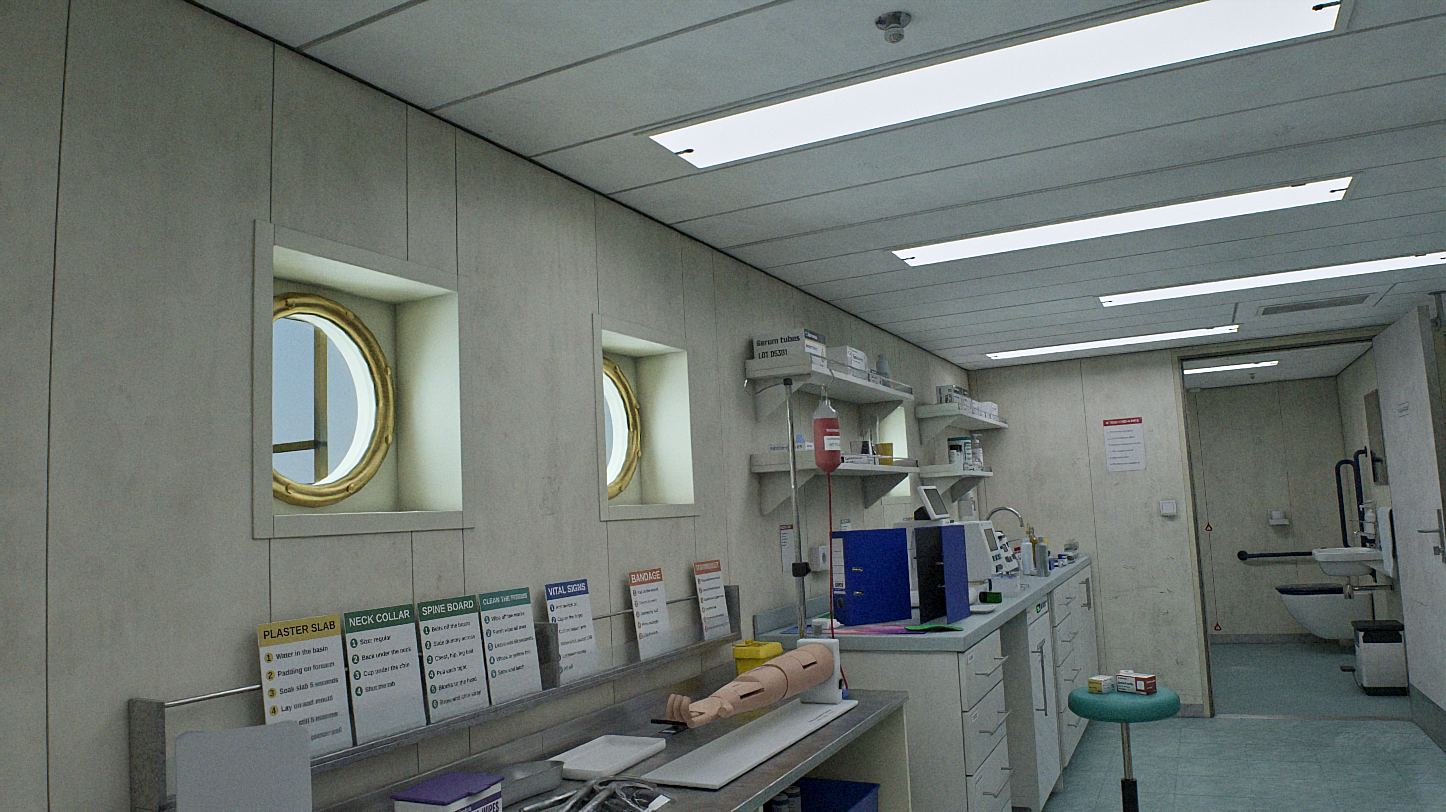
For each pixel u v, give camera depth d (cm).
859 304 373.2
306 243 150.2
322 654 142.3
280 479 157.8
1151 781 403.9
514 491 191.2
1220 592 746.2
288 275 162.3
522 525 192.4
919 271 324.3
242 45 142.6
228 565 133.0
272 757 113.8
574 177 218.0
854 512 372.3
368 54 154.6
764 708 234.3
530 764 175.1
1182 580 519.7
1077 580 483.3
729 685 193.3
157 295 127.1
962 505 526.0
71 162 117.8
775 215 254.4
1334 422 718.6
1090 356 548.2
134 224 124.9
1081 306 398.7
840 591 290.3
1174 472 525.8
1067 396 555.1
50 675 109.8
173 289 129.3
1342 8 151.9
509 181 199.1
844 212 254.7
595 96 176.1
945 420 463.9
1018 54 166.2
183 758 108.7
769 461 288.4
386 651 153.4
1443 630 398.0
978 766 258.6
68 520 113.7
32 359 111.6
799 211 252.0
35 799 106.5
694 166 213.7
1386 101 192.2
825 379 306.9
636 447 260.1
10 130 111.2
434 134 179.8
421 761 161.6
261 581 137.5
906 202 248.6
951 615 280.7
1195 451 762.6
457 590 173.9
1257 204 261.8
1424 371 394.6
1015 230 277.7
